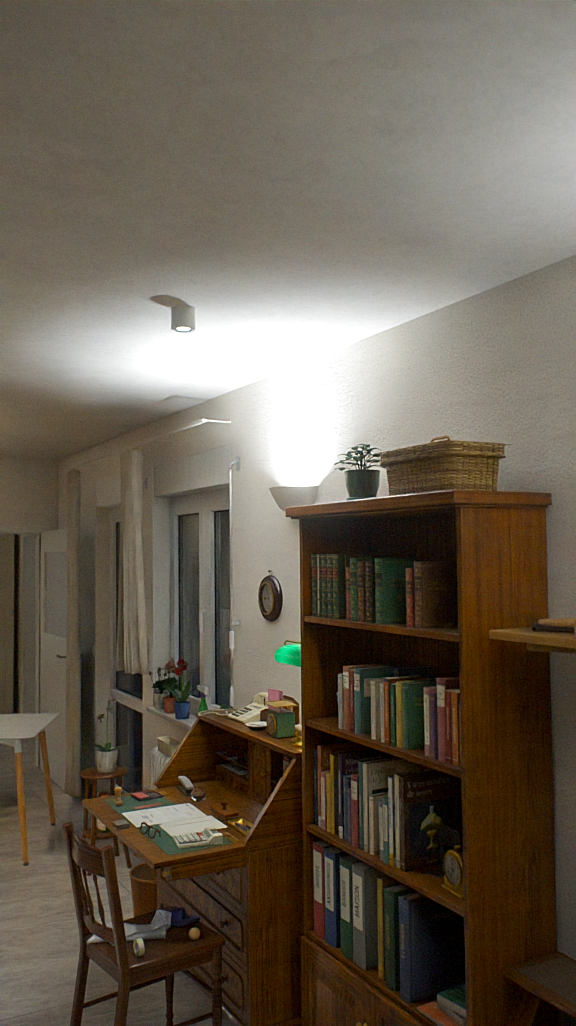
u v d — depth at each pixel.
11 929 4.324
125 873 5.066
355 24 1.416
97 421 5.613
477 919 2.394
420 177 1.998
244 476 4.450
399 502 2.617
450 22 1.413
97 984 3.762
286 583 4.040
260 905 3.219
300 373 3.955
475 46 1.481
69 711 6.564
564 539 2.554
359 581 2.932
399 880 2.670
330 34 1.443
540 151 1.874
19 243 2.394
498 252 2.507
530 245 2.452
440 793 2.774
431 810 2.754
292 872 3.288
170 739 5.140
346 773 3.032
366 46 1.478
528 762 2.509
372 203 2.145
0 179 1.985
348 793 2.973
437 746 2.570
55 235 2.337
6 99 1.637
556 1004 2.221
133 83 1.586
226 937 3.364
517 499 2.507
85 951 3.190
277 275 2.694
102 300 2.940
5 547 9.129
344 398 3.624
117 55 1.497
